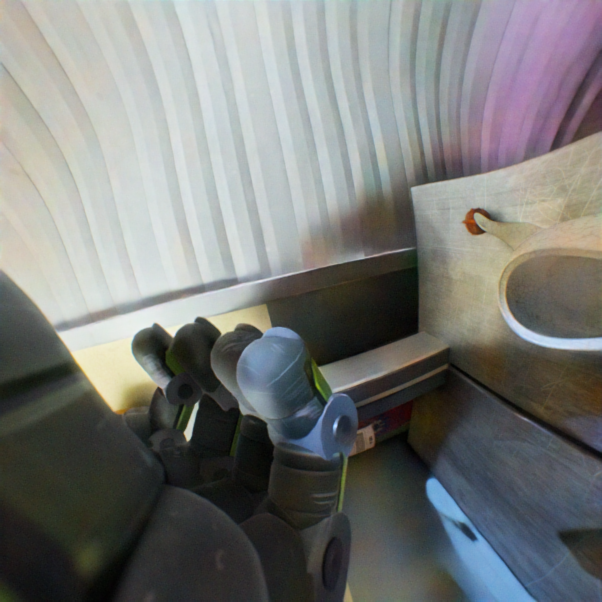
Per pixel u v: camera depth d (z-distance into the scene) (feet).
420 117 1.698
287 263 1.877
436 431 1.535
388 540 1.464
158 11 1.206
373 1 1.400
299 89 1.474
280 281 1.777
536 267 0.687
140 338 0.195
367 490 1.888
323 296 2.199
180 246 1.662
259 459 0.166
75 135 1.288
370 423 2.169
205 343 0.194
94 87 1.247
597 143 0.560
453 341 1.266
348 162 1.730
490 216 0.837
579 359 0.660
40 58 1.191
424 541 1.426
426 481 1.803
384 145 1.727
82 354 1.831
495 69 1.694
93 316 1.670
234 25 1.286
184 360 0.190
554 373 0.723
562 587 0.970
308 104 1.532
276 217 1.758
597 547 0.810
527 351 0.795
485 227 0.668
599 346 0.471
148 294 1.729
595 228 0.466
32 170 1.299
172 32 1.237
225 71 1.356
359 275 1.905
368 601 1.263
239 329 0.185
